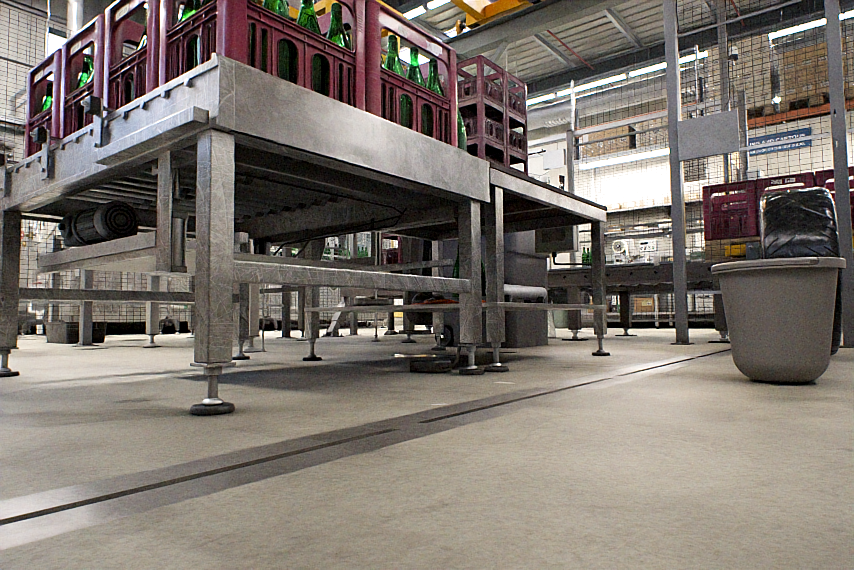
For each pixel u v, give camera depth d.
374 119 1.336
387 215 1.962
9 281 1.766
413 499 0.521
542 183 1.997
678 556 0.391
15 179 1.706
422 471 0.616
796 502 0.501
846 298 2.843
